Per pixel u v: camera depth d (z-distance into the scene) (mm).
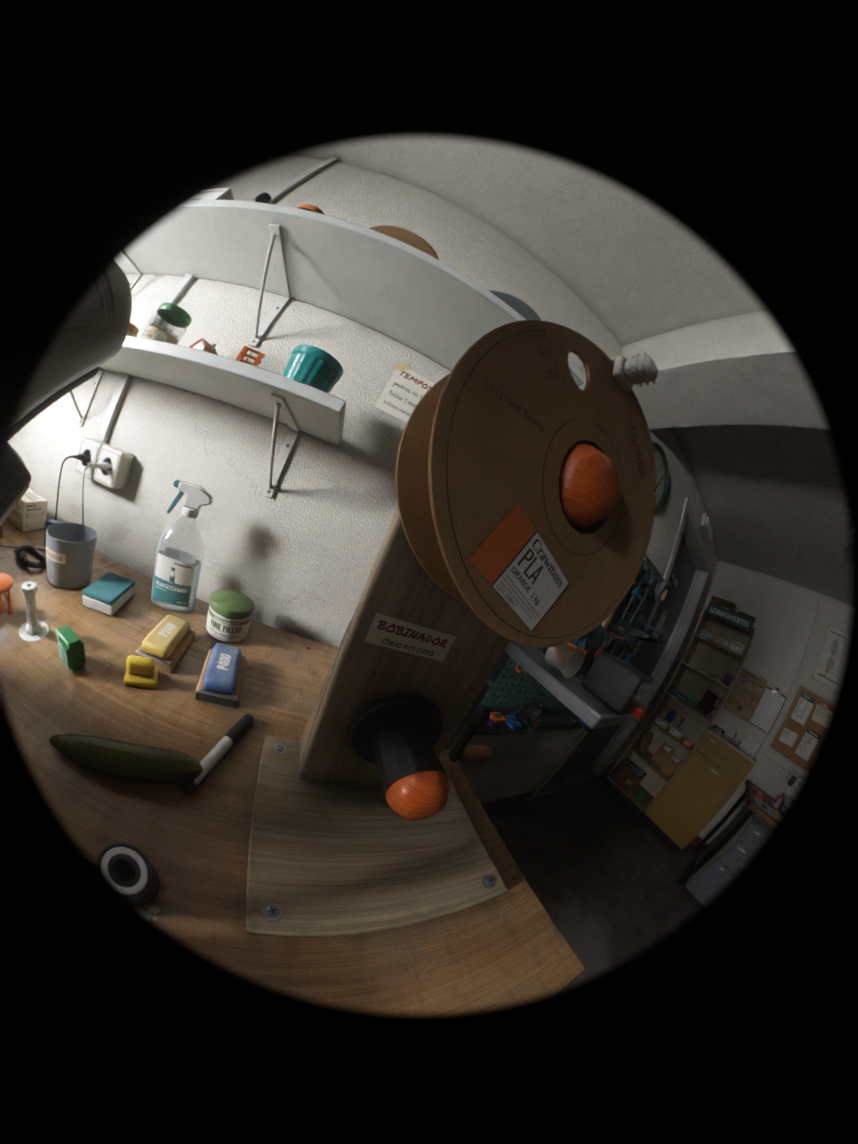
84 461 253
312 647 532
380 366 472
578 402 114
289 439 457
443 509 107
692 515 1056
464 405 98
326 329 410
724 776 750
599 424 122
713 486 937
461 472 105
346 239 198
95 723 122
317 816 188
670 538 1012
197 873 81
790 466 377
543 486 120
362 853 166
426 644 218
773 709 700
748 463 602
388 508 565
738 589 1285
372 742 209
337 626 599
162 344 176
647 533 162
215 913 59
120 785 97
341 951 71
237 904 76
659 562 1013
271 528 499
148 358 193
